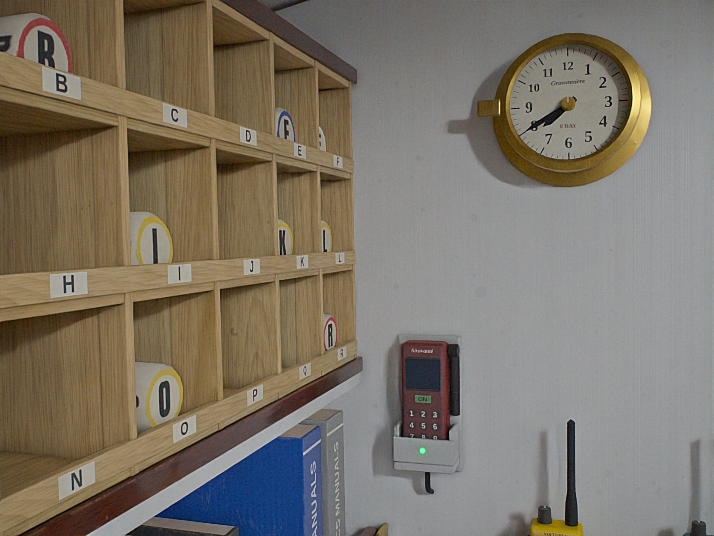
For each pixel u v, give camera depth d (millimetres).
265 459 765
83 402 461
